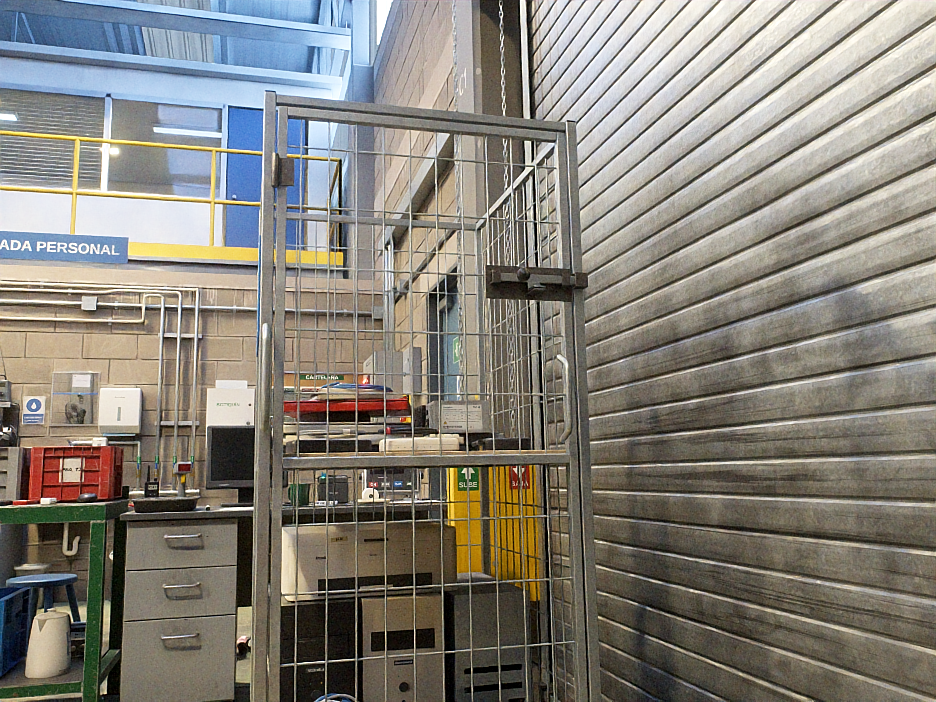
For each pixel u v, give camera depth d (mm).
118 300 6365
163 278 6476
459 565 2861
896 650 1315
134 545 2989
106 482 3194
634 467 2222
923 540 1271
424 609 1918
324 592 1567
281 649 1822
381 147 7237
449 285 4922
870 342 1383
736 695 1739
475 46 3417
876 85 1381
